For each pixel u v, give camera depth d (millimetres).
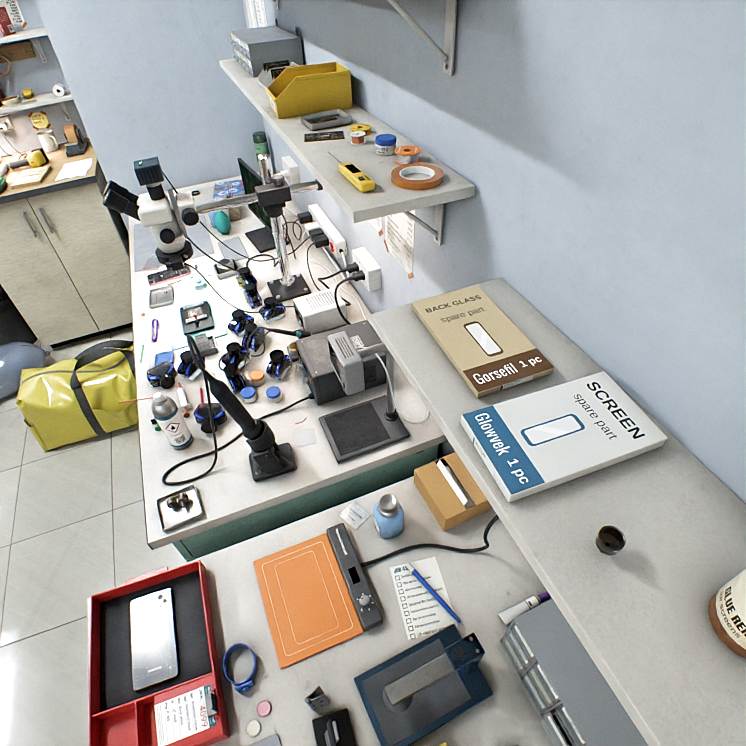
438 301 644
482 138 646
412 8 702
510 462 452
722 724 304
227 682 734
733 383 406
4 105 2088
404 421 1111
